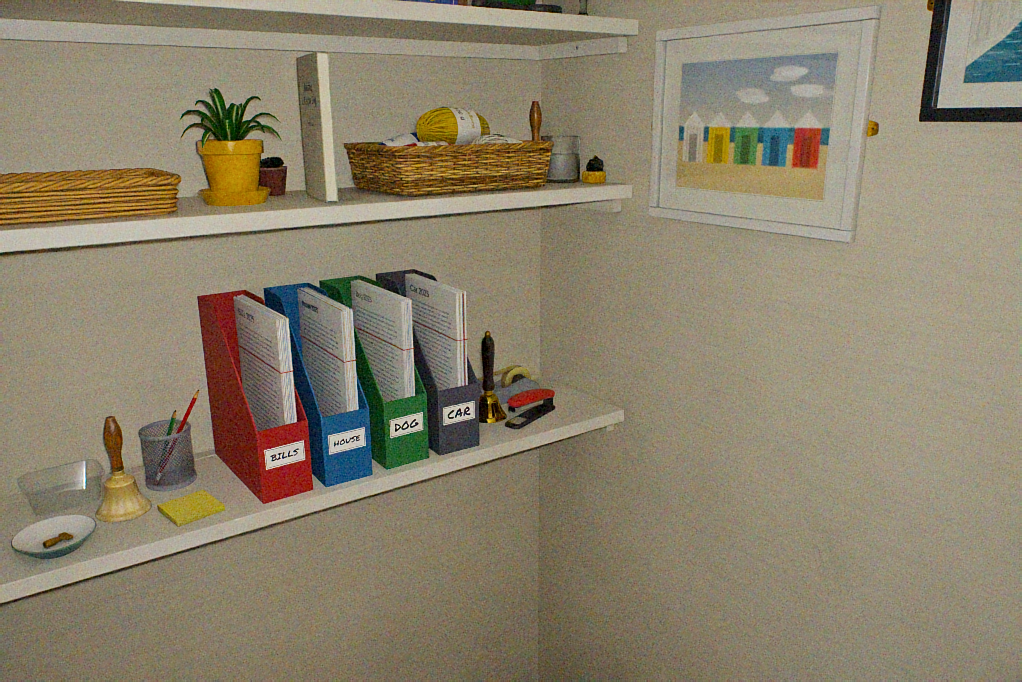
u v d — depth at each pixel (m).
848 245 1.207
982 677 1.145
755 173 1.316
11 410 1.297
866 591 1.279
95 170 1.239
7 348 1.275
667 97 1.445
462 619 1.963
